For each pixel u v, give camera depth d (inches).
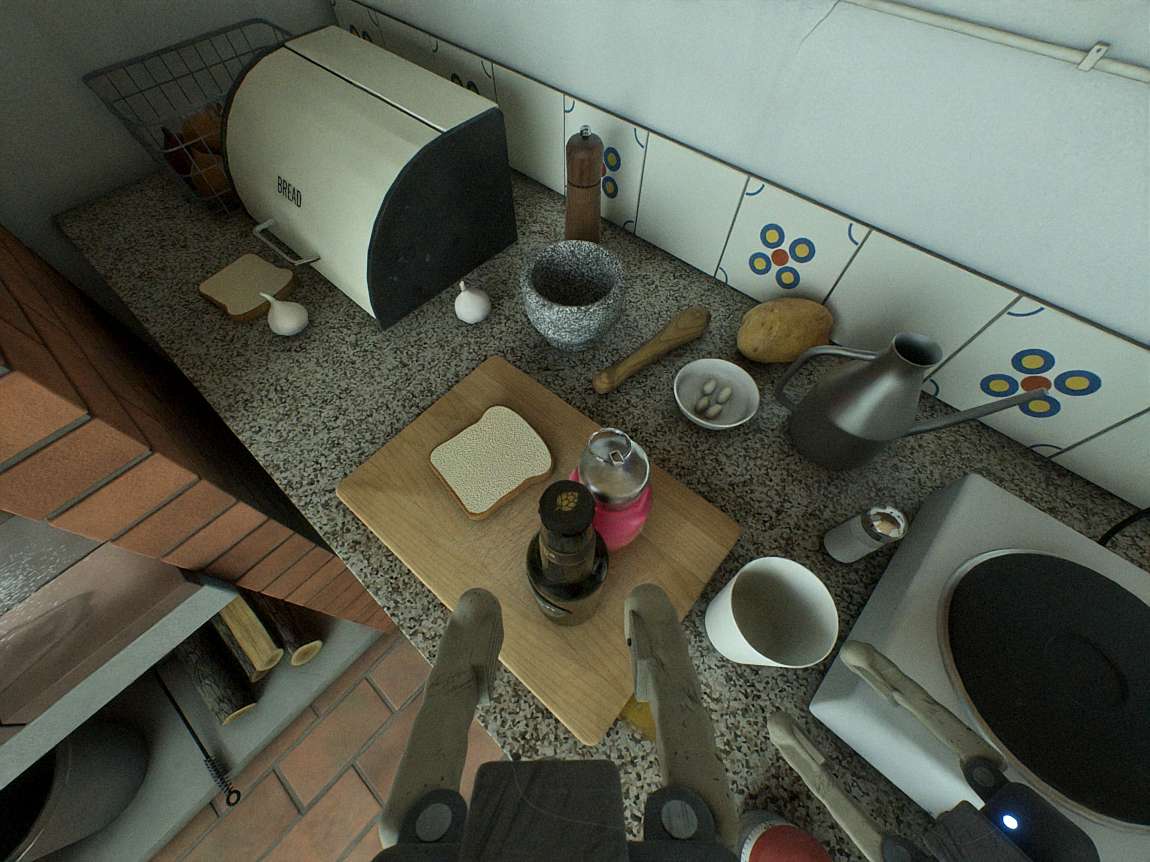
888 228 18.60
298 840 41.47
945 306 18.76
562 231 28.09
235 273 25.72
